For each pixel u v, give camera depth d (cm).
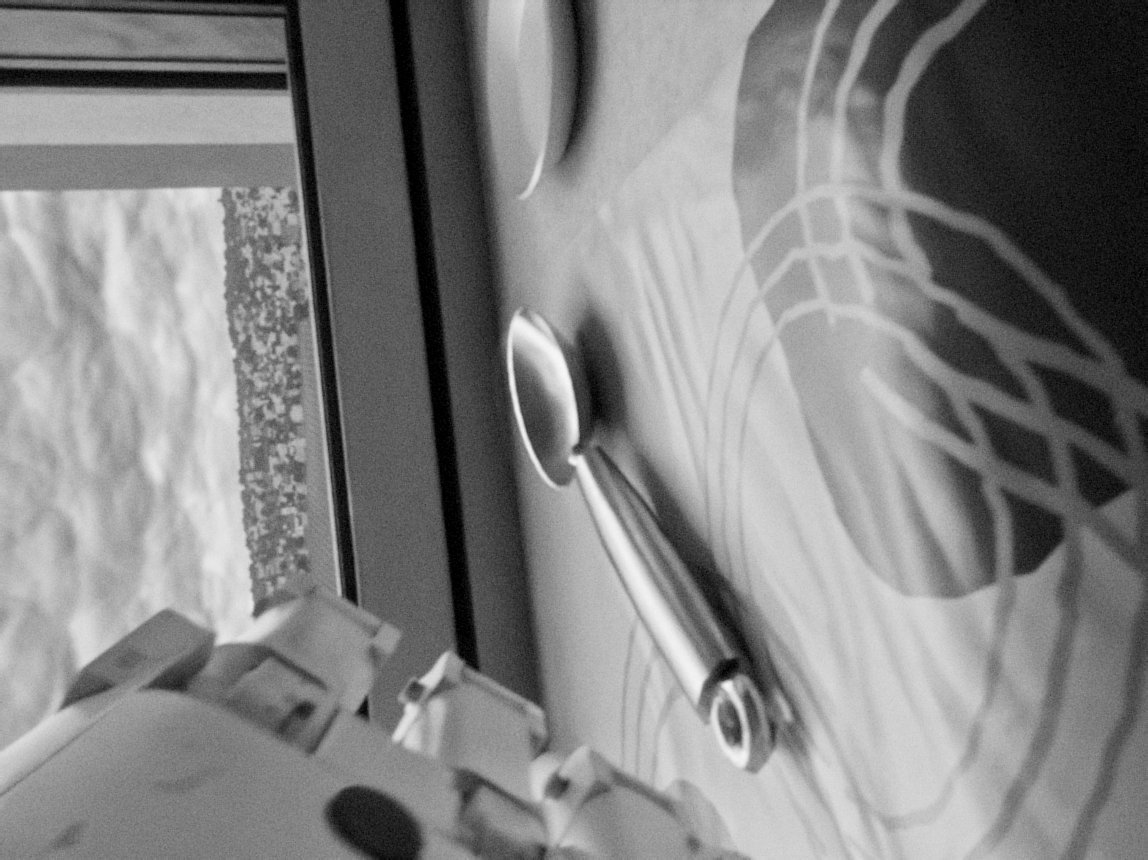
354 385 46.1
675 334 26.1
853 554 18.1
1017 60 14.7
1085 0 14.4
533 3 34.9
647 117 26.8
